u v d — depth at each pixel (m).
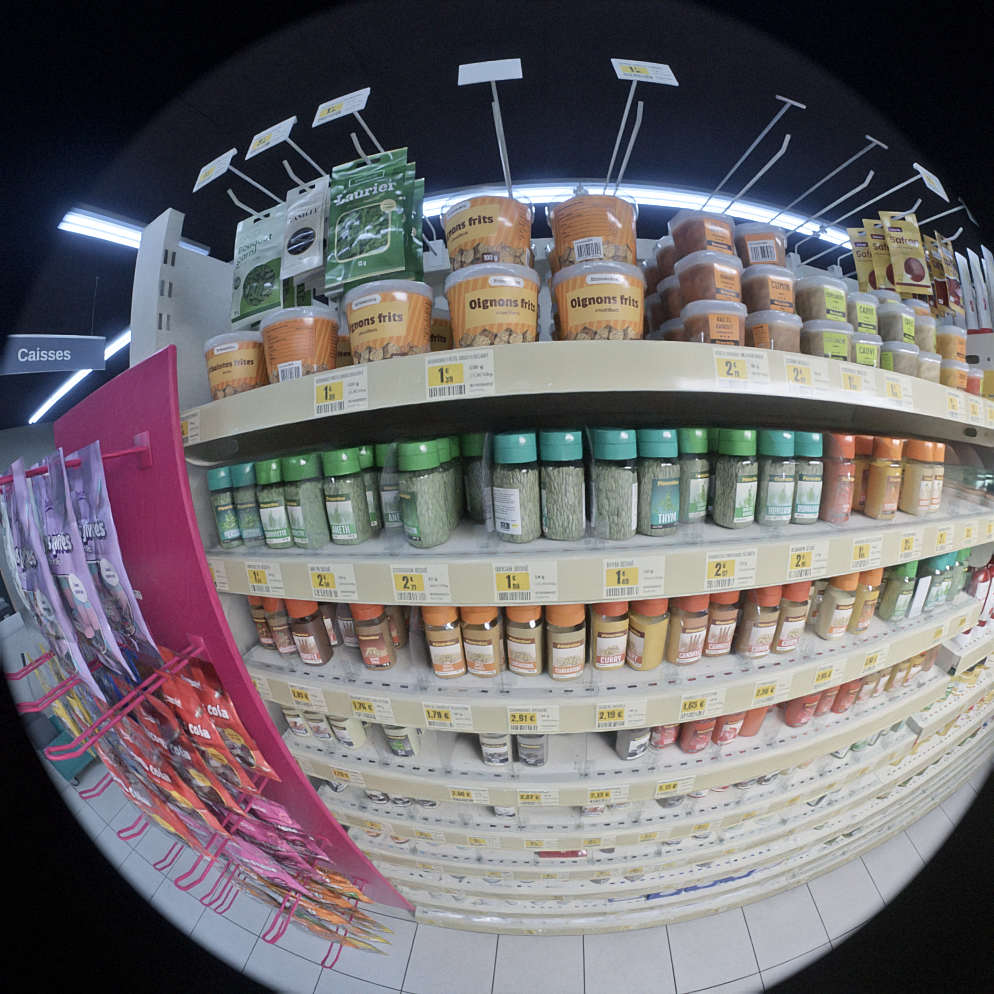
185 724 0.266
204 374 0.440
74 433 0.272
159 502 0.282
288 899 0.326
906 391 0.244
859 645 0.346
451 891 0.565
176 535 0.290
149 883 0.448
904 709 0.359
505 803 0.419
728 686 0.349
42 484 0.146
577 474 0.348
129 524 0.296
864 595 0.353
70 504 0.144
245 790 0.306
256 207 1.134
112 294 1.159
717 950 0.499
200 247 1.218
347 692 0.384
